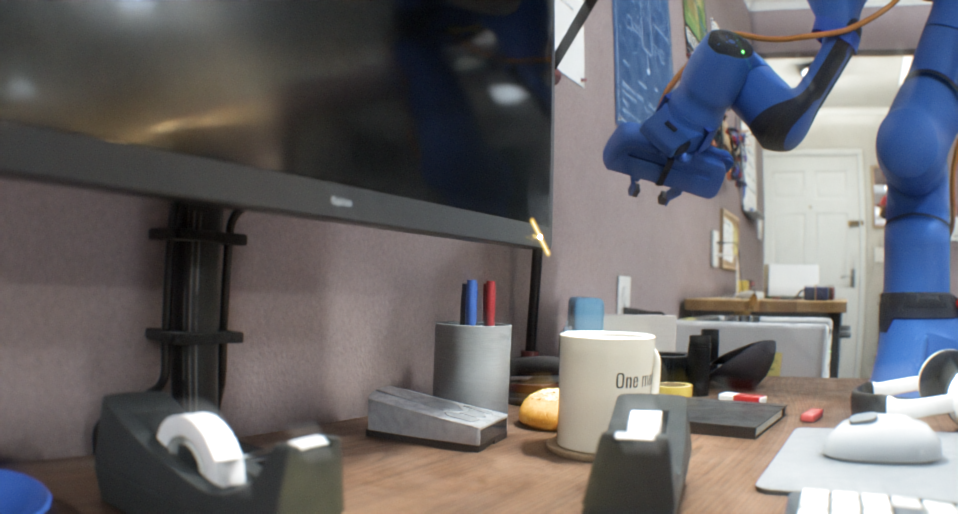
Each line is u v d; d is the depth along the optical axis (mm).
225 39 302
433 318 806
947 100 704
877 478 389
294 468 268
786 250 5169
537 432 628
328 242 657
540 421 631
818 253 5017
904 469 401
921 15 2697
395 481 447
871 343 4683
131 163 261
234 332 457
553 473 482
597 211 1243
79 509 303
